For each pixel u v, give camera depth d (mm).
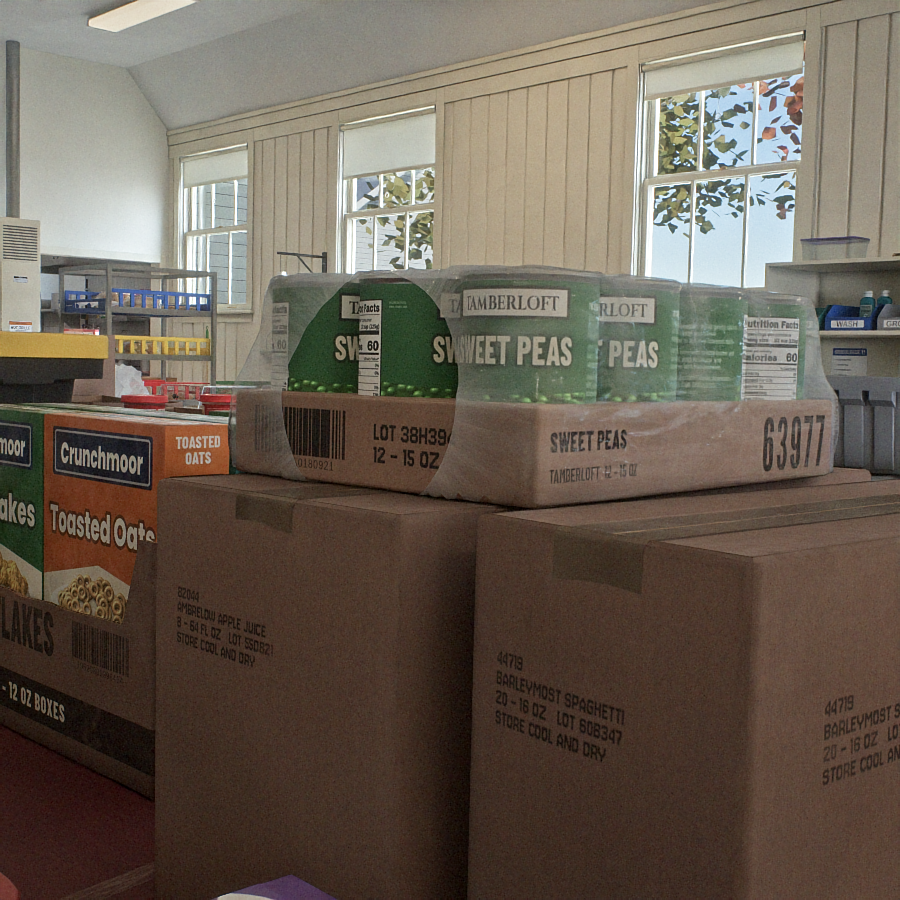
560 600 500
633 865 472
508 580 525
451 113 8495
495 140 8191
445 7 8109
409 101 8784
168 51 10265
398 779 557
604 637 482
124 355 6828
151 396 2029
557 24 7653
